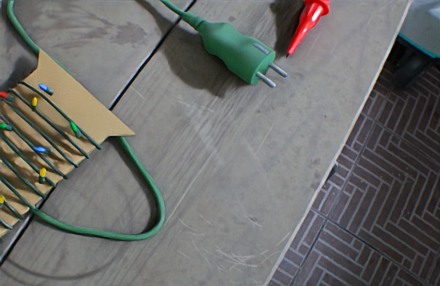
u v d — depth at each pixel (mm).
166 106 421
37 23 442
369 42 448
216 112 421
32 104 389
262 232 394
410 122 1402
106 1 450
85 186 400
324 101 428
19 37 437
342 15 455
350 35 449
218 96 425
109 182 402
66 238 389
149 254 387
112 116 402
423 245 1301
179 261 386
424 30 1145
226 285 382
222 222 396
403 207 1329
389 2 463
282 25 448
